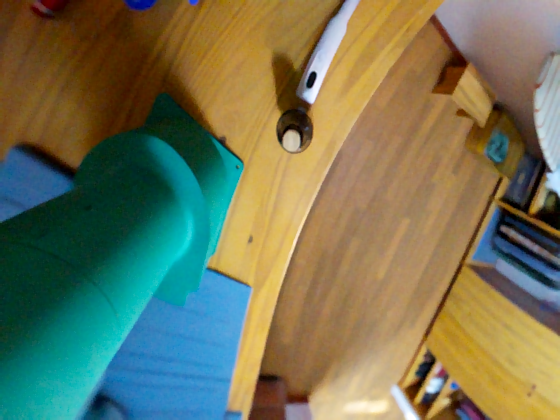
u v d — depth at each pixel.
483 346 1.146
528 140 1.958
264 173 0.144
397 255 1.181
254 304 0.107
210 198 0.067
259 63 0.131
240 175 0.116
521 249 1.599
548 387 0.824
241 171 0.118
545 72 0.655
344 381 0.750
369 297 1.007
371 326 1.002
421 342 1.360
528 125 1.698
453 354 1.177
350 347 0.849
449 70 1.295
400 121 1.133
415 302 1.317
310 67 0.168
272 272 0.140
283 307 0.550
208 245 0.055
